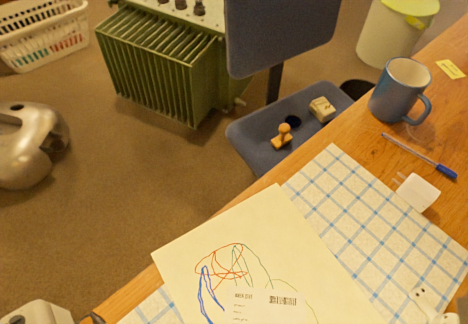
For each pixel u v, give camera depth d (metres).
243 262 0.430
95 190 1.293
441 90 0.666
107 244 1.171
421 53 0.736
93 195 1.279
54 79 1.637
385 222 0.478
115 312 0.389
